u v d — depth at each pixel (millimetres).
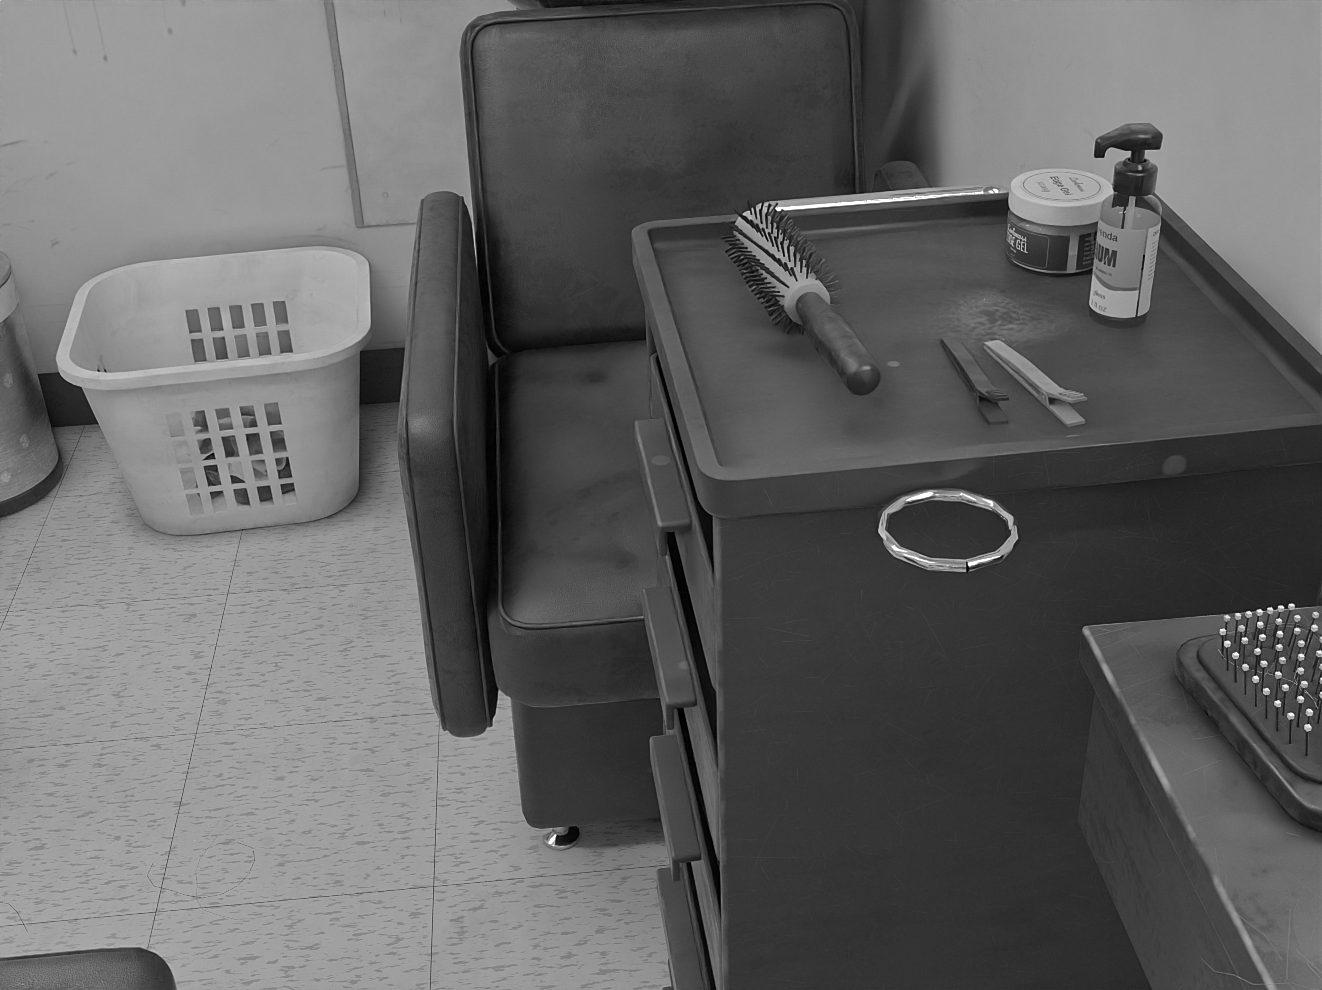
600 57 1944
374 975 1739
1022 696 1040
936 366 1057
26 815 1966
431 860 1881
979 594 994
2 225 2585
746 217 1155
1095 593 1005
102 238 2611
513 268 1976
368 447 2682
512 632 1550
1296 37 1118
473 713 1648
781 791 1056
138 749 2062
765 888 1099
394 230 2650
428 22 2480
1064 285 1153
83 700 2149
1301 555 1010
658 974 1728
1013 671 1029
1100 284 1085
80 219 2592
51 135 2518
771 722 1025
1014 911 1142
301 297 2642
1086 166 1566
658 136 1963
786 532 952
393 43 2491
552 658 1545
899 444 976
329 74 2509
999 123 1846
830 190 1994
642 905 1811
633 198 1976
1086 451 935
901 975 1161
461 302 1716
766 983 1148
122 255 2629
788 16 1956
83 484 2613
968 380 1028
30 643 2258
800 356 1075
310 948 1774
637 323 2003
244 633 2262
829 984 1157
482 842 1903
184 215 2604
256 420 2471
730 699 1011
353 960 1758
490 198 1970
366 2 2456
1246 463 954
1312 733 737
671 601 1242
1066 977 1185
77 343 2385
